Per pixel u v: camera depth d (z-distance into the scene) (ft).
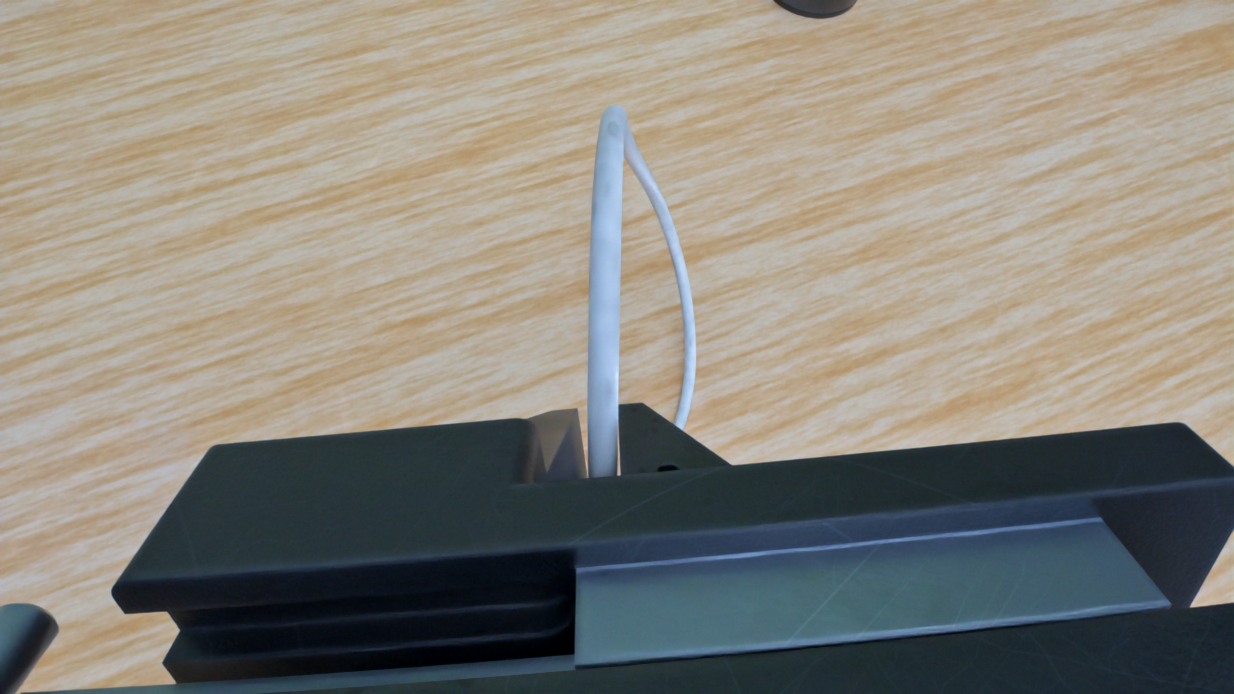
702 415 0.907
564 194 1.023
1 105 1.030
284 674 0.188
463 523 0.173
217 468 0.200
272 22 1.119
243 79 1.072
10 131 1.013
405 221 0.991
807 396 0.925
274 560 0.168
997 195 1.068
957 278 1.007
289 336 0.916
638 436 0.333
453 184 1.019
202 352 0.900
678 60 1.134
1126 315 1.001
